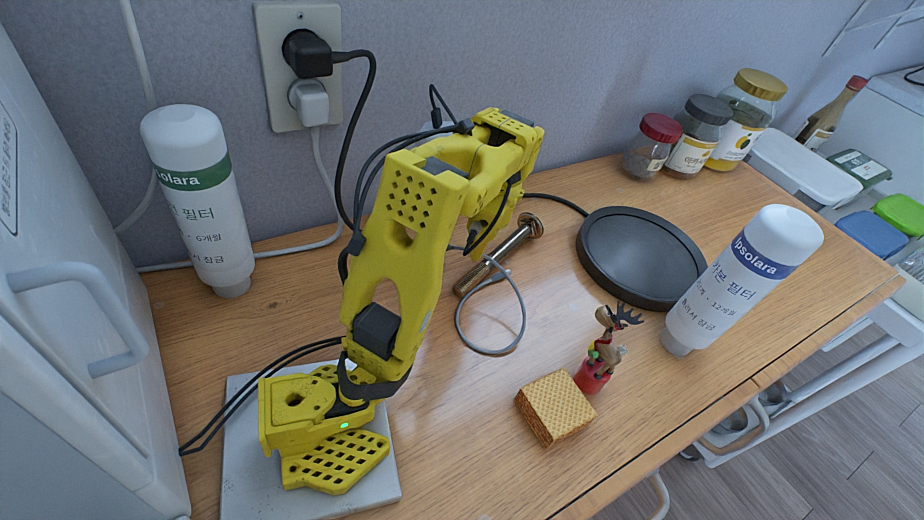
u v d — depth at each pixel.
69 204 0.281
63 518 0.248
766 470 1.329
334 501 0.360
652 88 0.751
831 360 1.663
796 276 0.673
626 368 0.511
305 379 0.348
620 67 0.671
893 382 1.644
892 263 0.896
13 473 0.202
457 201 0.265
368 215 0.602
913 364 1.722
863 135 1.272
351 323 0.332
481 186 0.288
